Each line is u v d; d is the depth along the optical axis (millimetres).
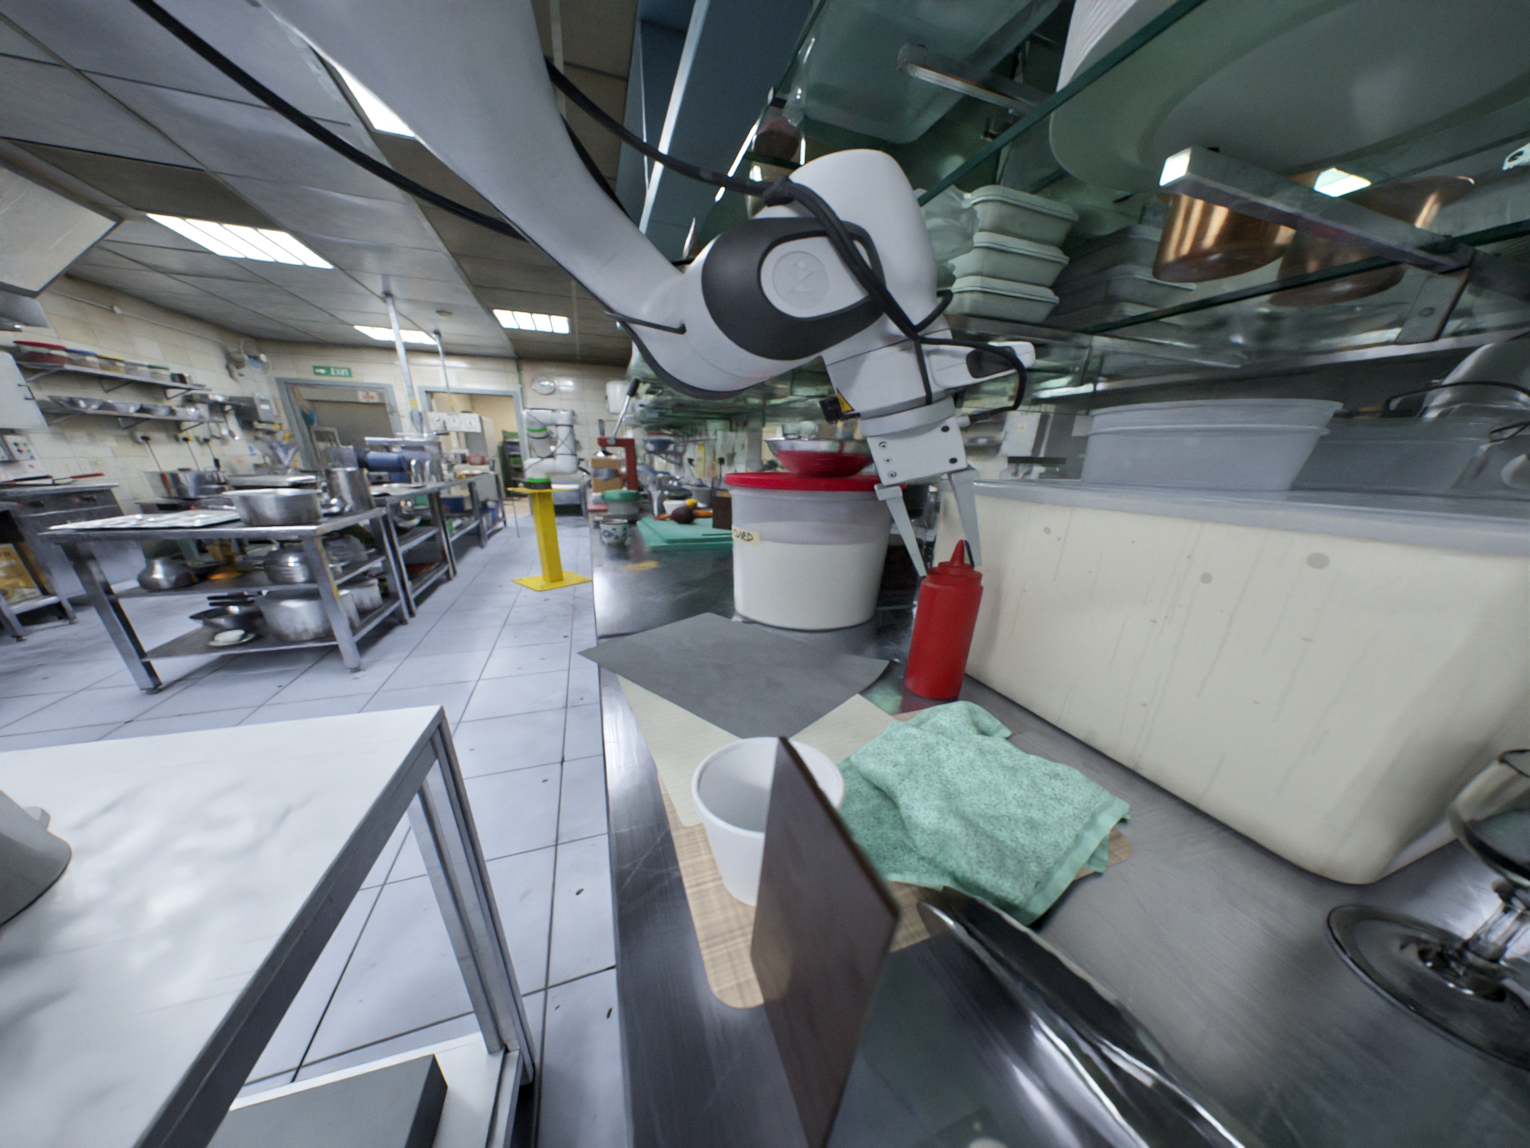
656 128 1324
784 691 479
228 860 293
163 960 236
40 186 2099
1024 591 437
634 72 1408
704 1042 193
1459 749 227
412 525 2936
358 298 3691
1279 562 270
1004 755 317
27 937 245
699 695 466
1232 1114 175
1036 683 438
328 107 1611
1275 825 288
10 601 2176
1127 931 242
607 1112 666
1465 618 214
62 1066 195
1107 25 225
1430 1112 177
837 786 246
